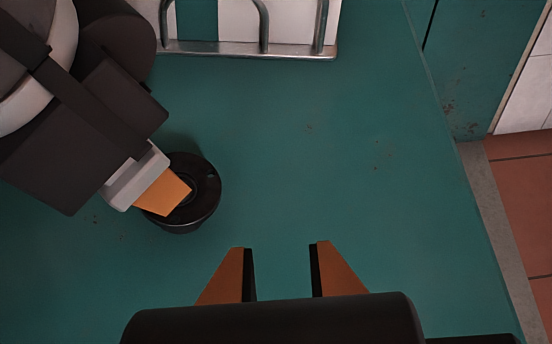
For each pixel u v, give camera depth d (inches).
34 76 11.69
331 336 4.49
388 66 21.19
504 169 53.34
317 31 20.79
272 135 20.01
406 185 19.48
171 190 15.80
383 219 19.01
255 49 21.08
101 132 12.96
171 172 15.16
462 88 48.94
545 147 54.31
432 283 18.28
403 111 20.52
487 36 45.14
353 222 18.94
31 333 17.33
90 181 13.56
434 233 18.89
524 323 48.22
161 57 21.02
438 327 17.79
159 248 18.42
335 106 20.51
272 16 20.35
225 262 8.44
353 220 18.97
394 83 20.94
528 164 53.61
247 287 8.05
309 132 20.10
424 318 17.87
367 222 18.96
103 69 12.24
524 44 46.28
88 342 17.29
